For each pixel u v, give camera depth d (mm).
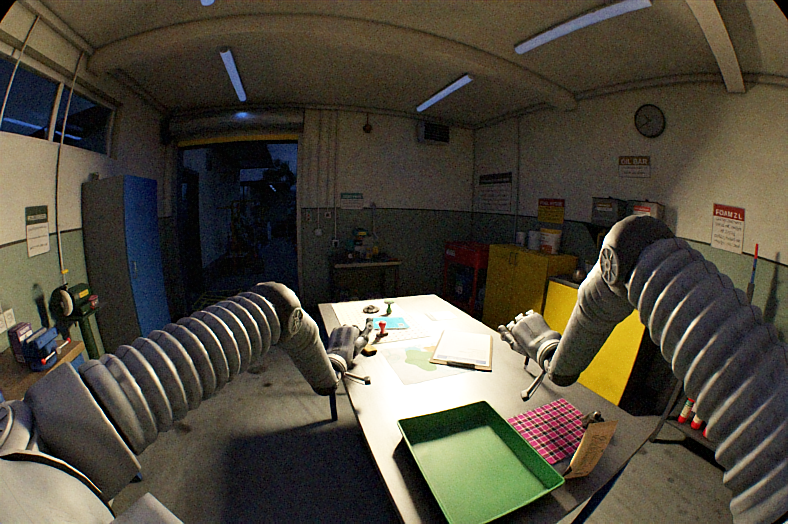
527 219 3235
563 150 2559
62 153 850
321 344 623
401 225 3978
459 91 2709
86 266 1303
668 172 1506
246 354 331
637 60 1201
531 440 608
